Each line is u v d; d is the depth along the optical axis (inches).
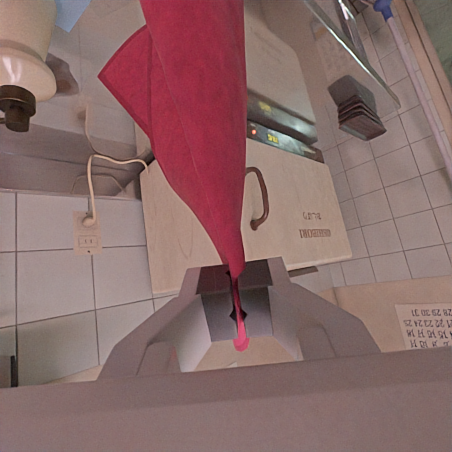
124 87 6.18
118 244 28.64
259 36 16.29
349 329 2.05
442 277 43.31
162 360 2.05
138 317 27.91
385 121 49.96
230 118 3.26
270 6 14.53
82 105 19.39
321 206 27.97
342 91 23.15
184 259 23.48
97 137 23.54
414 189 46.30
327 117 26.98
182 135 4.82
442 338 43.06
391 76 49.26
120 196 29.28
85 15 13.32
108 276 27.05
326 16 16.75
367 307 51.69
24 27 10.38
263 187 18.93
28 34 10.47
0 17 10.02
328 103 24.58
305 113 25.58
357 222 53.33
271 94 21.94
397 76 48.54
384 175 49.86
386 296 49.30
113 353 2.19
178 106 3.15
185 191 4.63
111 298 26.66
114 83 6.33
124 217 29.93
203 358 31.76
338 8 28.70
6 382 20.04
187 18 3.07
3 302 21.18
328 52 18.49
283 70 19.48
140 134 24.27
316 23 16.06
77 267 25.40
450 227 42.59
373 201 51.19
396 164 48.42
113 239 28.43
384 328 49.40
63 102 18.77
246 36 16.13
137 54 6.21
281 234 21.79
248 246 18.76
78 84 17.46
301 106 24.33
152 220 27.96
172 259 24.92
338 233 28.91
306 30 16.43
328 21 16.73
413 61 46.73
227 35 3.35
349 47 18.69
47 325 22.65
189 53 3.06
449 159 39.74
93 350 24.38
